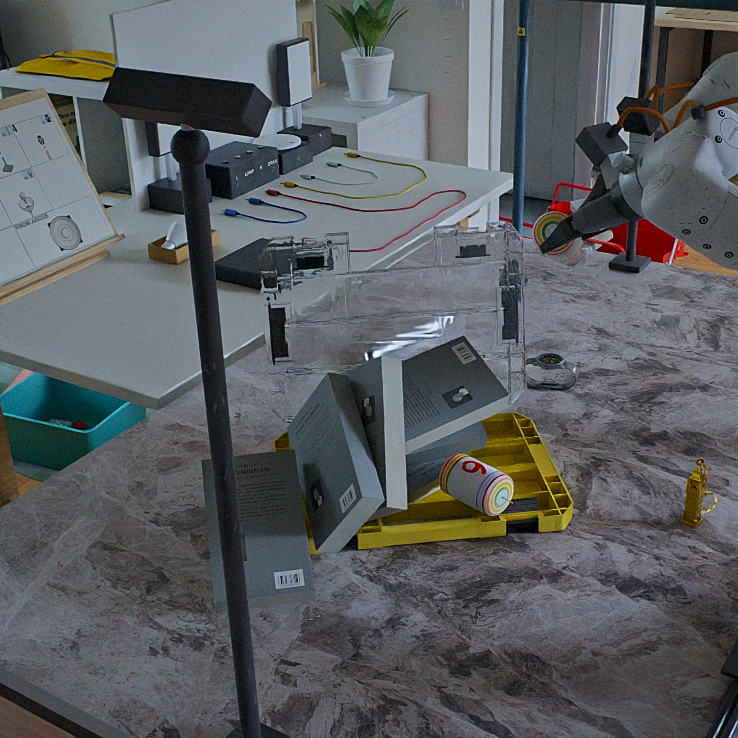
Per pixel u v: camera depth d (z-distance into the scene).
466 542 1.349
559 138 4.621
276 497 1.297
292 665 1.168
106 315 1.989
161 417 1.643
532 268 2.107
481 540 1.351
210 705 1.120
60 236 2.177
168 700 1.128
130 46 2.346
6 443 2.263
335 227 2.355
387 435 1.283
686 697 1.110
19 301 2.057
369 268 2.156
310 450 1.342
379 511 1.275
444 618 1.226
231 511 0.925
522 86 2.388
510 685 1.132
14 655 1.194
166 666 1.172
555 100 4.564
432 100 3.375
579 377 1.714
